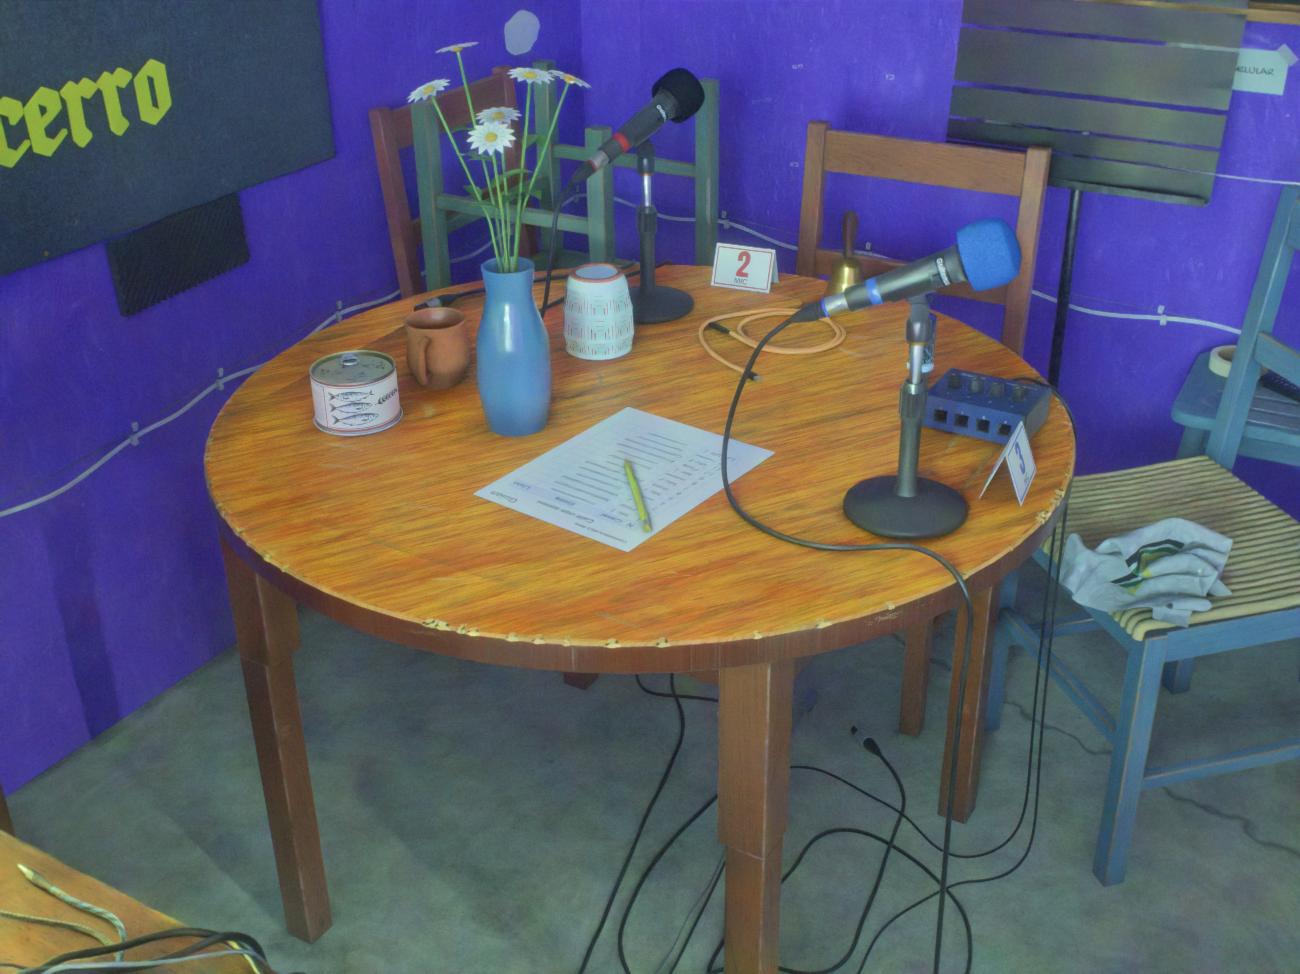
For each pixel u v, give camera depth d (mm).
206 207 2400
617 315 1938
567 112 3249
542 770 2395
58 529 2320
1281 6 2476
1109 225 2799
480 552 1528
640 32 3149
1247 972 1999
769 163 3118
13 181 2077
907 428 1534
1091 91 2466
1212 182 2410
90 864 2216
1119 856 2120
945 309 3047
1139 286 2817
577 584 1471
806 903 2124
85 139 2157
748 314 2100
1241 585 2021
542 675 2628
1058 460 1692
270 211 2550
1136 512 2202
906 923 2087
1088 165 2503
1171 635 1957
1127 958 2024
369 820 2294
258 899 2147
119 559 2442
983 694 2168
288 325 2655
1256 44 2538
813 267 2613
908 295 1462
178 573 2565
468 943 2065
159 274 2349
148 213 2294
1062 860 2195
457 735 2479
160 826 2289
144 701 2568
